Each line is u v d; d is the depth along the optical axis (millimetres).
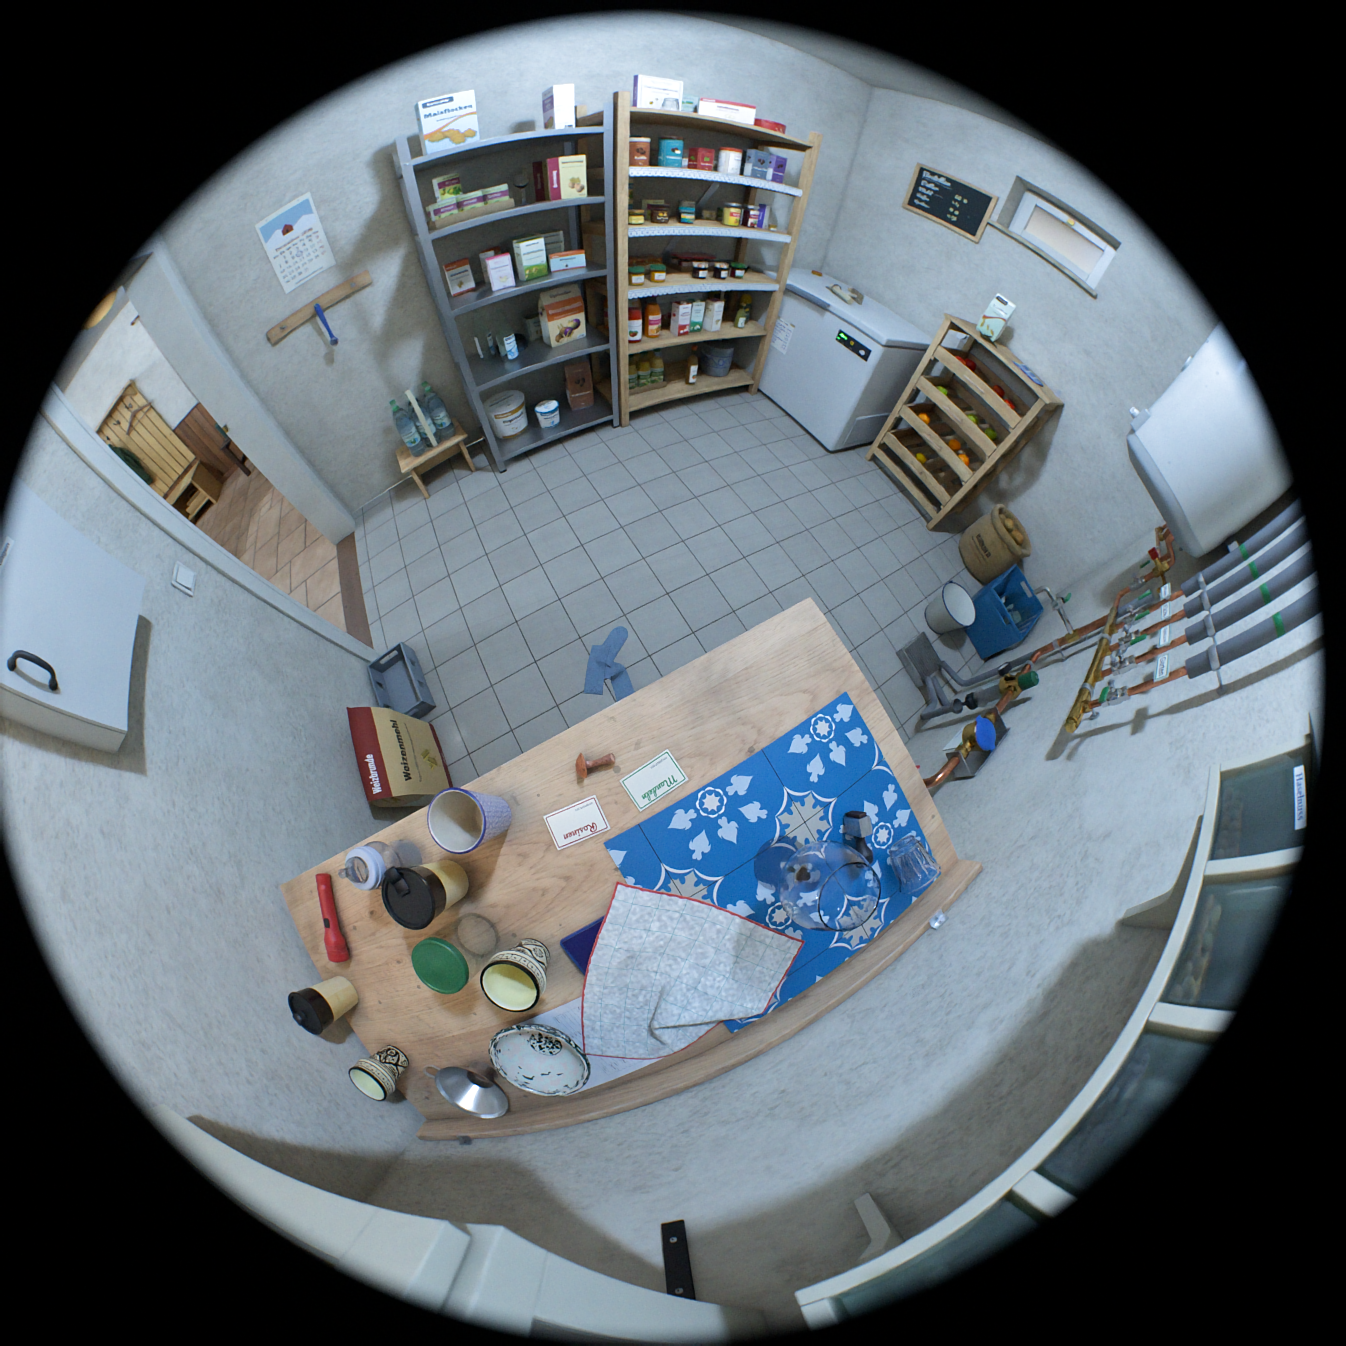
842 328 1228
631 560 1630
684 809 536
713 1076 363
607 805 537
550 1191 169
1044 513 1280
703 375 1915
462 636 1509
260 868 441
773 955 472
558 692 1459
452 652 1488
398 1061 347
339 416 1167
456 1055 392
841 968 467
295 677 845
